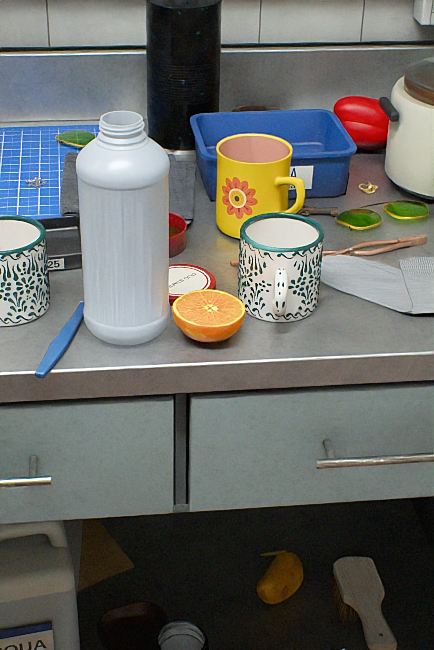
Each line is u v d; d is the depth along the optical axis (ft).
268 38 5.014
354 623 5.183
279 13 4.956
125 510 3.653
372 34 5.062
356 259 3.917
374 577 5.193
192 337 3.386
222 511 5.841
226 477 3.626
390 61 5.073
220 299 3.483
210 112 4.680
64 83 4.946
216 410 3.467
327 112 4.622
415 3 4.973
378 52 5.042
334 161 4.279
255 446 3.567
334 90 5.119
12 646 4.493
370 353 3.413
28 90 4.944
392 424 3.585
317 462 3.479
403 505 5.911
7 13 4.812
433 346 3.455
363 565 5.261
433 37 5.105
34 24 4.852
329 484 3.698
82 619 5.170
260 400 3.466
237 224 4.005
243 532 5.704
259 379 3.403
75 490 3.580
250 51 4.968
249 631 5.127
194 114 4.637
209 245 4.014
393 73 5.107
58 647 4.592
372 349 3.433
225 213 4.019
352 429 3.577
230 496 3.675
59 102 4.992
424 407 3.561
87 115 5.042
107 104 5.025
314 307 3.610
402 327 3.549
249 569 5.475
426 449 3.663
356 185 4.495
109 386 3.350
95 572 5.419
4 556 4.453
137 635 5.075
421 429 3.612
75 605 4.511
